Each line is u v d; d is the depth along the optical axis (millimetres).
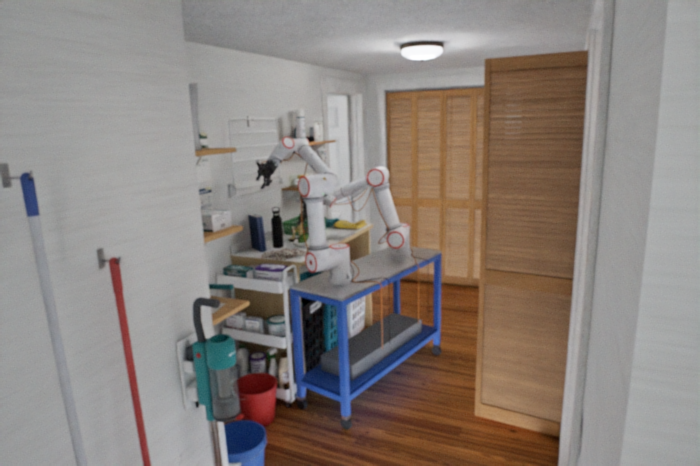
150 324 1546
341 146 5052
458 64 4264
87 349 1340
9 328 1140
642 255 419
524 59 2291
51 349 1241
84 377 1335
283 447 2628
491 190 2513
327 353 3011
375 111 5027
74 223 1282
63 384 1177
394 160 5093
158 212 1549
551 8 2150
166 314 1607
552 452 2504
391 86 4882
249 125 3221
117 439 1450
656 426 431
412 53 3015
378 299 4806
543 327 2528
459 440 2635
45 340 1225
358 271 2878
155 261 1550
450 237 5030
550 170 2347
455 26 2524
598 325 842
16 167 1133
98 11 1301
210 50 2853
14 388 1157
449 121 4771
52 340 1151
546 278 2453
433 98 4791
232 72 3051
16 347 1157
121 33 1374
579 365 1093
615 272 629
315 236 2682
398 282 3706
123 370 1458
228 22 2242
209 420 1700
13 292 1144
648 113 433
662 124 381
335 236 3544
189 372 1667
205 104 2847
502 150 2488
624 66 672
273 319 2954
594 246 1027
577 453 1139
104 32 1324
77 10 1245
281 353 2995
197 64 2763
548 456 2475
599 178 995
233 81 3066
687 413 418
